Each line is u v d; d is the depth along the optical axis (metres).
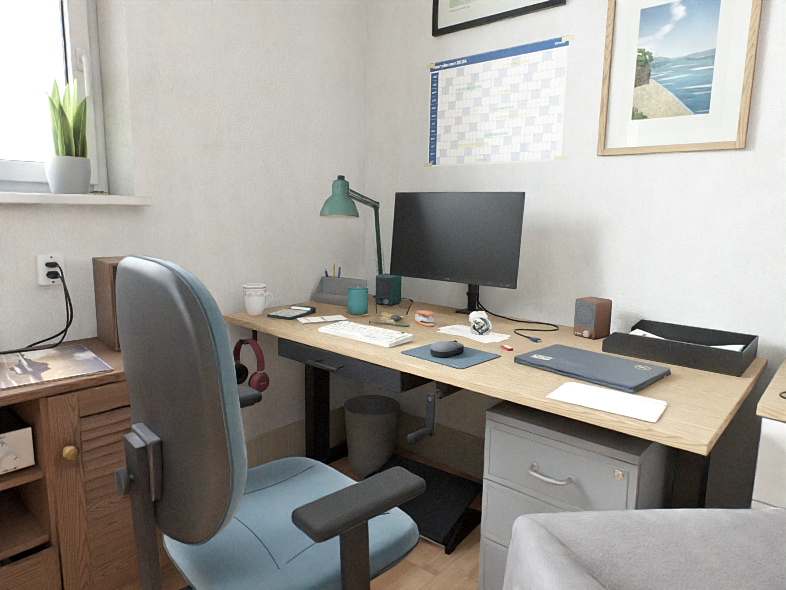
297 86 2.180
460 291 2.238
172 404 0.846
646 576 0.643
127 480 0.907
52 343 1.619
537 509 1.348
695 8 1.565
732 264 1.581
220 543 1.063
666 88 1.638
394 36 2.326
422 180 2.308
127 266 0.915
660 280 1.717
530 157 1.966
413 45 2.264
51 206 1.575
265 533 1.097
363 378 1.523
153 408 0.905
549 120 1.903
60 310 1.625
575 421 1.349
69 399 1.248
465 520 1.828
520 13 1.911
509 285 1.796
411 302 2.328
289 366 2.320
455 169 2.190
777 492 1.095
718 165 1.578
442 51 2.171
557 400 1.154
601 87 1.774
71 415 1.255
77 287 1.653
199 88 1.871
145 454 0.908
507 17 1.950
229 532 1.099
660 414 1.076
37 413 1.241
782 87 1.459
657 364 1.441
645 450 1.193
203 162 1.914
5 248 1.503
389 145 2.411
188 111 1.851
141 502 0.916
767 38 1.470
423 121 2.272
